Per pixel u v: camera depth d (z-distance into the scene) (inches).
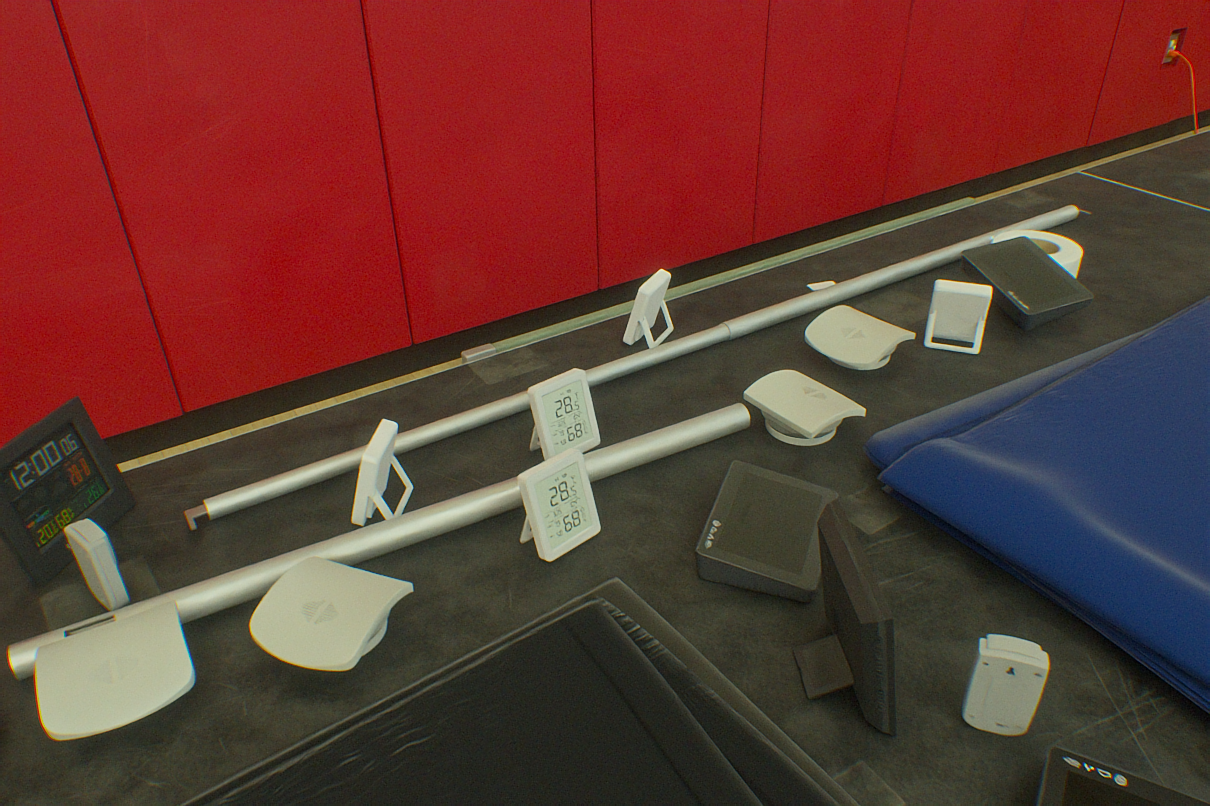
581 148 101.72
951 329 59.32
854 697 36.21
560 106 97.97
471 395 55.62
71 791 33.40
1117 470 45.50
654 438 48.91
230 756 34.51
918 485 43.73
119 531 45.60
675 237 114.93
